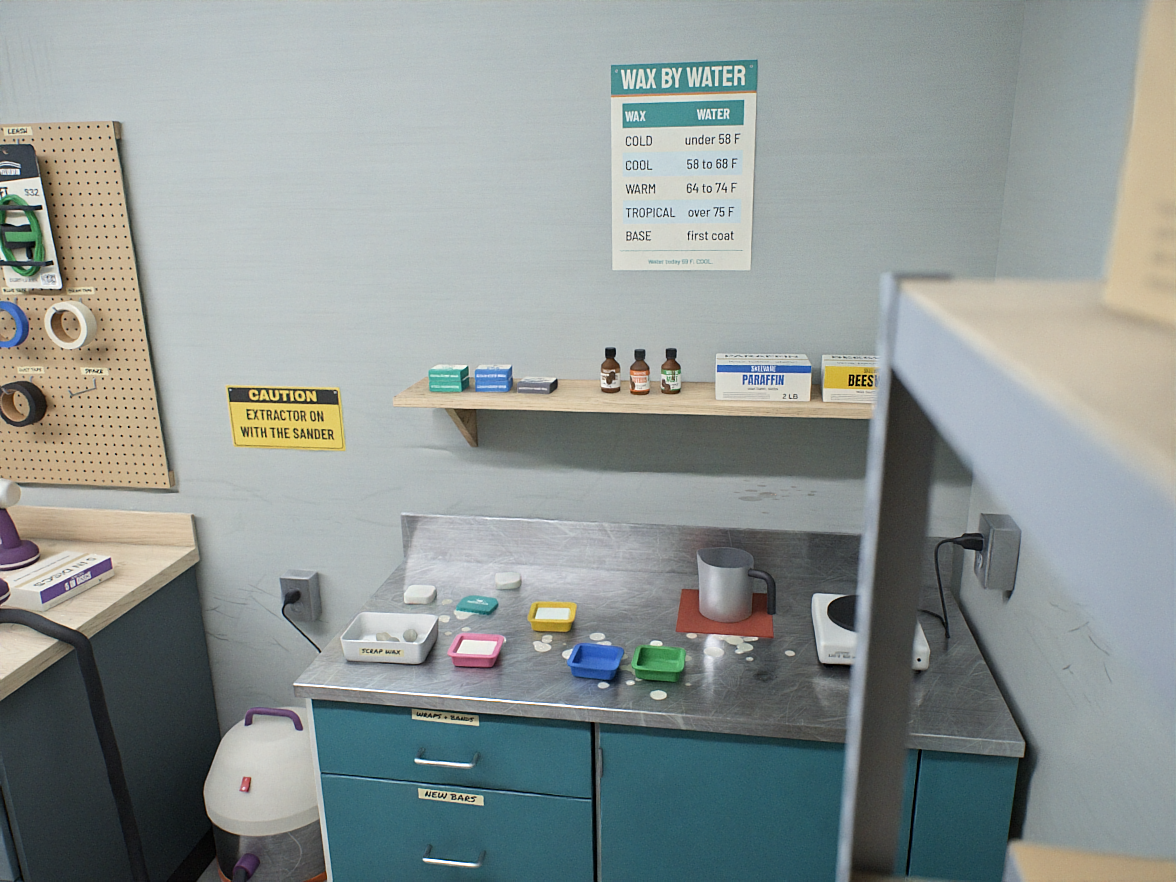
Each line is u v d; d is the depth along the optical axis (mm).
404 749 1721
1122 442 204
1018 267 1707
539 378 1974
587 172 1939
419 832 1772
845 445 2015
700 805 1647
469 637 1805
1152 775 1105
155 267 2170
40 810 1868
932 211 1847
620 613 1949
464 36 1902
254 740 2158
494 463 2168
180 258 2152
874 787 615
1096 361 289
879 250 1886
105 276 2171
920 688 1646
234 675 2477
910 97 1794
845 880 600
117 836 2108
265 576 2368
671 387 1903
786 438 2033
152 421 2263
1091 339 327
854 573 2065
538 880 1757
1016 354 302
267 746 2142
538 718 1652
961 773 1542
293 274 2116
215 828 2168
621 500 2141
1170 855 1054
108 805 2074
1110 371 274
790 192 1882
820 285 1926
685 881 1700
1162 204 357
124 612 2077
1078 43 1433
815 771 1588
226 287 2154
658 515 2137
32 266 2130
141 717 2181
